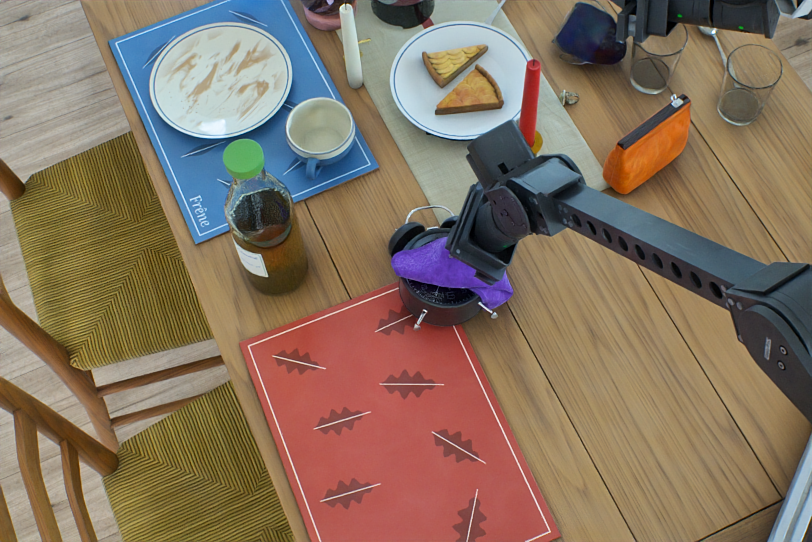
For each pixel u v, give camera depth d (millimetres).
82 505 1466
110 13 1658
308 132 1530
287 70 1572
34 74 2549
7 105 2510
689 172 1502
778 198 1479
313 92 1574
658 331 1394
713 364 1372
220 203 1493
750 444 1323
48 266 1799
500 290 1371
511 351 1387
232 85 1576
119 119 2484
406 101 1526
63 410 2165
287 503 1304
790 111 1543
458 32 1580
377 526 1284
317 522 1288
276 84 1568
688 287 915
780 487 1298
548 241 1458
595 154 1519
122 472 1634
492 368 1377
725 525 1279
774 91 1559
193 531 1594
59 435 1464
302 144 1521
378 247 1461
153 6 1662
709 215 1470
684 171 1503
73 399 2175
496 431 1333
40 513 1299
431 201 1490
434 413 1346
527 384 1366
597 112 1551
